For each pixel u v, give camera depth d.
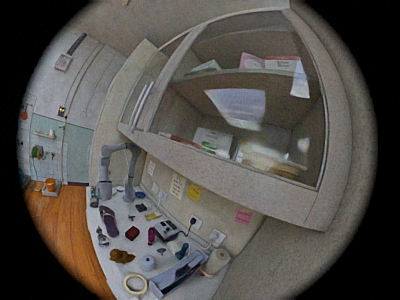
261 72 0.163
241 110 0.394
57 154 0.624
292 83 0.139
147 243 0.354
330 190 0.051
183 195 0.616
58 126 0.591
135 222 0.468
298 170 0.126
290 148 0.322
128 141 0.758
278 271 0.056
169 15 0.440
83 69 0.647
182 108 0.467
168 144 0.228
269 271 0.075
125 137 0.727
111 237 0.267
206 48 0.348
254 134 0.445
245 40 0.237
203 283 0.185
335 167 0.052
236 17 0.229
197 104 0.494
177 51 0.349
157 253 0.314
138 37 0.727
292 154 0.283
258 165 0.173
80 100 0.826
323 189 0.059
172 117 0.435
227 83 0.257
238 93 0.286
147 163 0.916
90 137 1.147
